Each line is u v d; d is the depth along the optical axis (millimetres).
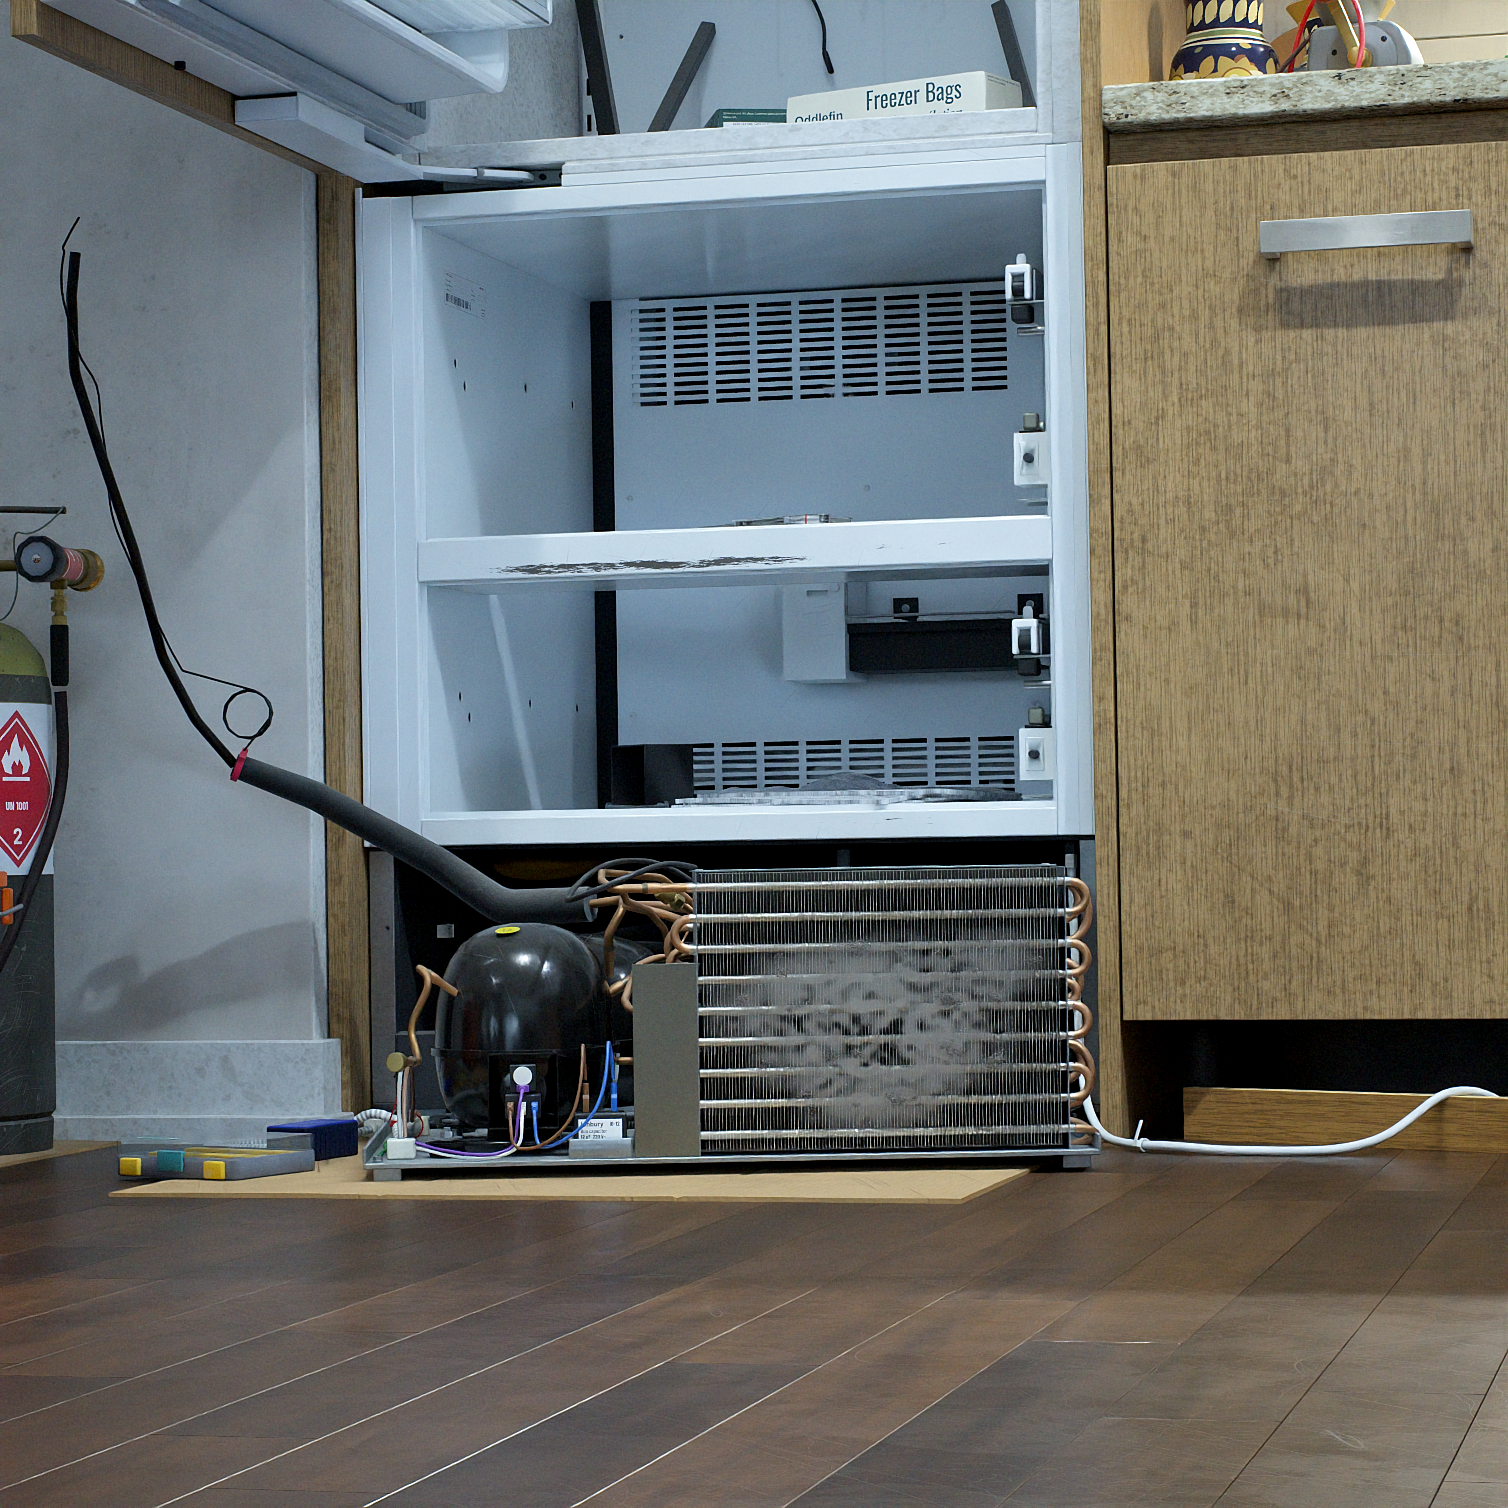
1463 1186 2848
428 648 3541
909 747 4013
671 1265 2399
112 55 2963
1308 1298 2174
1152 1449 1645
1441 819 3247
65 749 3388
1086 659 3366
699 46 3968
